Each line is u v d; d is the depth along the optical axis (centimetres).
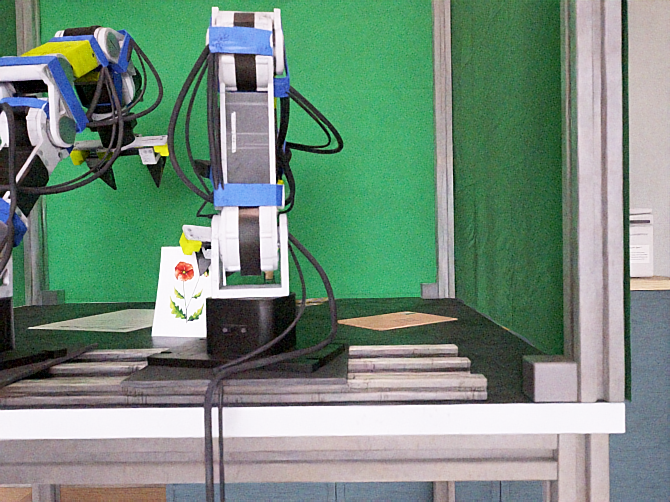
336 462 53.8
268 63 59.8
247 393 54.1
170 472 54.0
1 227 63.8
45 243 146.6
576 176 51.4
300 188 146.3
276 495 167.2
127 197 147.4
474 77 115.2
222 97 61.3
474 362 69.2
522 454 54.0
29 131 73.0
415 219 145.8
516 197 87.8
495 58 97.2
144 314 120.6
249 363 51.3
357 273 145.7
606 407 51.6
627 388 52.4
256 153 61.9
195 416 52.7
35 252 143.8
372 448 53.3
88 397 54.2
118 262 148.1
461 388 53.5
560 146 68.6
